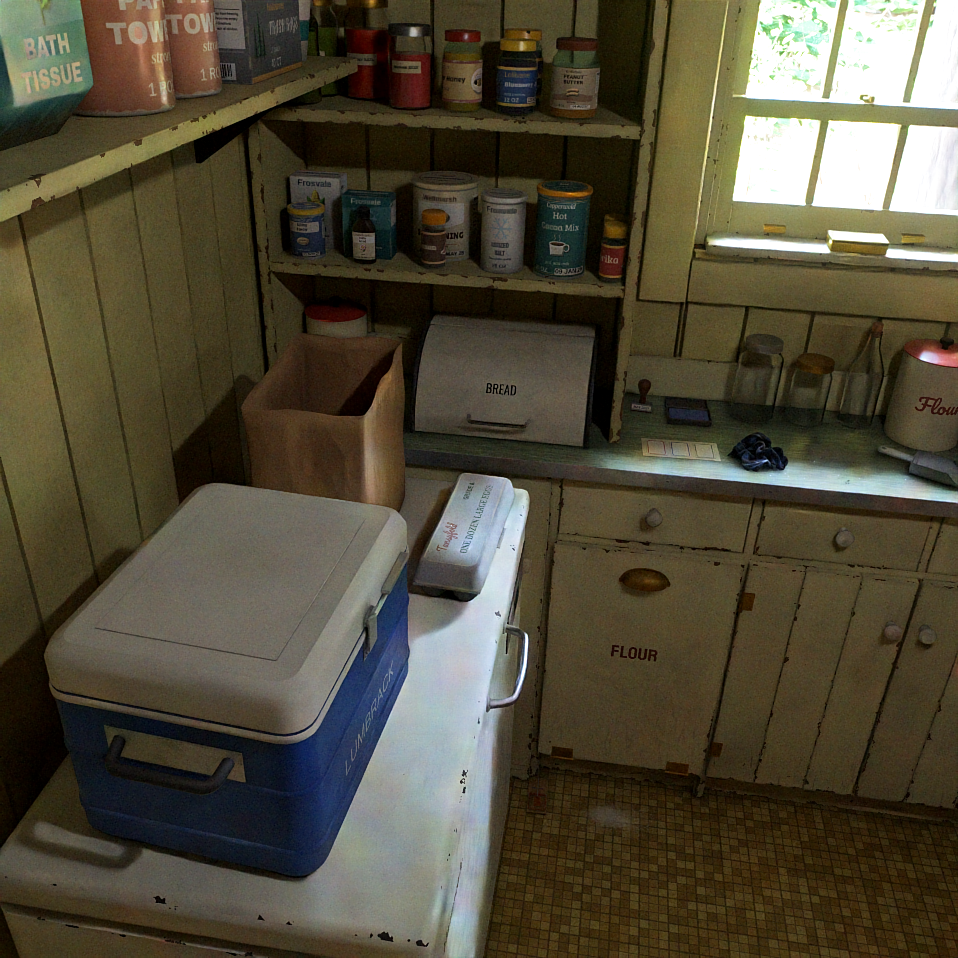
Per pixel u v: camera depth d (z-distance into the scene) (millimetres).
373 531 1108
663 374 2041
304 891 991
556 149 1862
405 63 1606
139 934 1009
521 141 1864
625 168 1859
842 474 1777
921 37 1772
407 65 1607
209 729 903
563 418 1824
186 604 976
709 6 1680
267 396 1439
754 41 1817
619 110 1717
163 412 1495
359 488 1364
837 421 1978
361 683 1047
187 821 986
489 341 1883
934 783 2044
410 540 1578
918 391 1828
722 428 1935
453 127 1617
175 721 909
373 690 1101
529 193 1912
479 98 1640
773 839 2105
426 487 1733
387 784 1120
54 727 1267
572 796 2198
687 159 1813
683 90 1754
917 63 1795
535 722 2165
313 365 1602
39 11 784
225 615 962
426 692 1259
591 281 1732
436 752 1166
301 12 1447
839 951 1871
